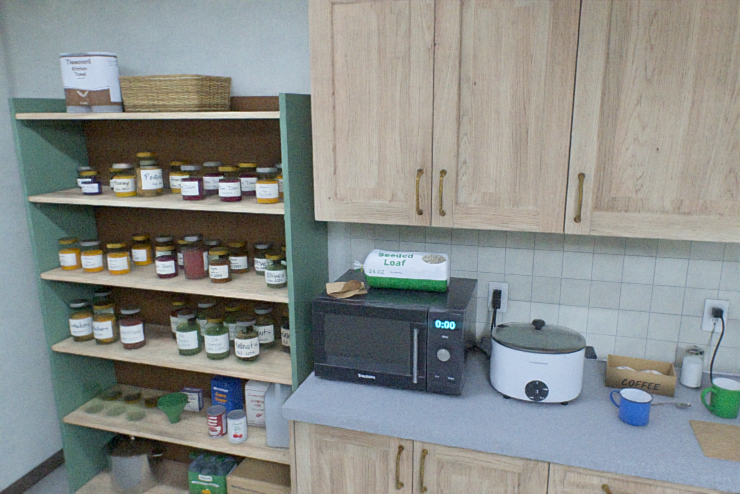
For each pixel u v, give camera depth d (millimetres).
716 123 1485
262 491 2267
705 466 1427
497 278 2072
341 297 1844
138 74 2325
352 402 1752
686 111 1499
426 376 1790
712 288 1866
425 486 1691
